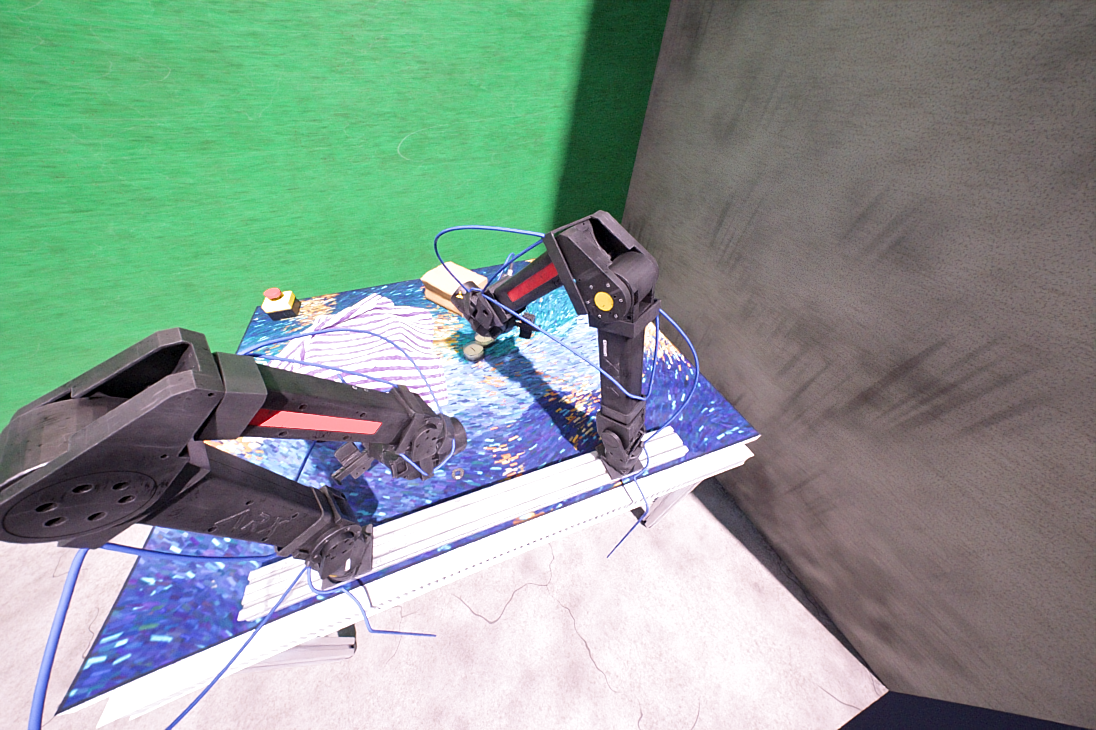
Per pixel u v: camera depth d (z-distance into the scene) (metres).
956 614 0.749
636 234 1.405
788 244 0.843
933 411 0.680
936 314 0.638
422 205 1.117
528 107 1.029
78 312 0.989
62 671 0.977
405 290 1.050
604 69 1.035
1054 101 0.489
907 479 0.752
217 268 1.030
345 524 0.400
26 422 0.199
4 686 0.964
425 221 1.159
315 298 1.018
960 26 0.541
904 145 0.619
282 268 1.097
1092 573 0.575
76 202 0.831
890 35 0.605
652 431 0.676
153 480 0.210
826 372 0.842
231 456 0.294
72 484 0.184
